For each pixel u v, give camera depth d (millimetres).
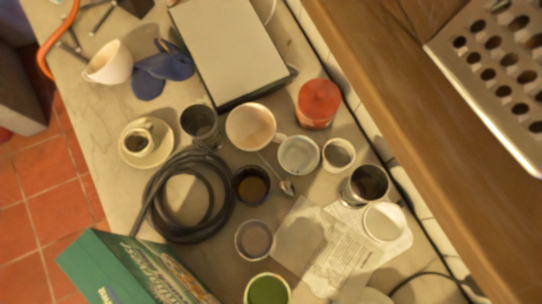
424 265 733
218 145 801
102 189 784
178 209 770
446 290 720
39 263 1607
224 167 772
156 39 837
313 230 752
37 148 1755
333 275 727
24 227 1651
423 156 214
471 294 701
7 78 1654
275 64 810
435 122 220
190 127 749
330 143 781
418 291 720
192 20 844
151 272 510
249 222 675
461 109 222
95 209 1669
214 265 737
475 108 220
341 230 751
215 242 750
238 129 803
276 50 820
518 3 174
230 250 745
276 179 786
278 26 895
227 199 761
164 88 850
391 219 742
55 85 1848
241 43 826
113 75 783
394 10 243
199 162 785
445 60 224
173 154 804
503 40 187
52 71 865
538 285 195
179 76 799
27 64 1881
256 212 766
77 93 848
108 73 774
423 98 225
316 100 733
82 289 441
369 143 845
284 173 789
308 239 747
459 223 204
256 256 736
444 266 734
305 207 767
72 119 830
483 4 187
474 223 203
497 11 241
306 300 717
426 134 218
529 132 199
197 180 787
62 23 864
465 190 208
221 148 807
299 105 743
